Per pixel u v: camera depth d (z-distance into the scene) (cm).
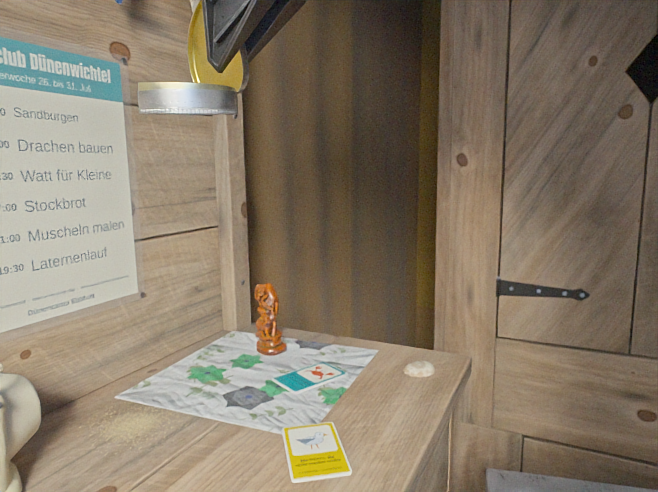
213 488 40.6
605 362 99.7
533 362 106.1
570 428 104.7
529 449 109.3
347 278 145.8
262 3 29.2
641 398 97.8
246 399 56.0
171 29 66.7
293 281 116.7
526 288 104.5
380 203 168.9
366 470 42.7
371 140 158.1
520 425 109.4
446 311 113.1
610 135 93.7
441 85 106.0
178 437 48.5
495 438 112.4
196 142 72.5
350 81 136.9
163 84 29.6
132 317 63.5
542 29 96.1
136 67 61.8
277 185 105.7
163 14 65.3
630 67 161.9
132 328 63.6
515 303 106.2
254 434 48.8
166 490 40.4
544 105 97.9
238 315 79.8
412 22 192.2
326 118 130.2
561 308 102.2
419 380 60.6
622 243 95.5
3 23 47.2
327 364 65.0
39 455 45.7
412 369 62.5
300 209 119.0
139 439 48.1
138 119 62.5
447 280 112.0
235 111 32.4
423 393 57.1
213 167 76.3
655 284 94.0
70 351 55.7
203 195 74.5
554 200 99.7
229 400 55.8
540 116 98.5
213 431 49.5
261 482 41.3
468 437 115.3
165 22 65.7
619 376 99.0
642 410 98.0
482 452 114.3
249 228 98.0
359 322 159.4
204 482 41.4
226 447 46.6
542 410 106.8
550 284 102.4
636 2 88.8
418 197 209.8
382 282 174.8
